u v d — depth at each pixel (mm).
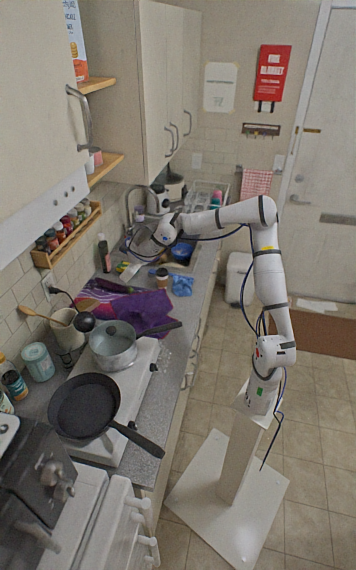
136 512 861
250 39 1858
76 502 696
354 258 2588
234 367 2306
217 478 1724
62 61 673
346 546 1519
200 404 2074
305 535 1549
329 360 2374
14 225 637
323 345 2478
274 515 1599
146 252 1121
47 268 1172
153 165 1393
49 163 684
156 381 1174
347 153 2118
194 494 1663
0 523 465
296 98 1990
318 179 2263
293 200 2394
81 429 940
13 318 1112
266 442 1893
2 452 516
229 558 1465
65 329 1193
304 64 1875
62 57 671
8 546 494
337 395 2148
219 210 971
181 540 1523
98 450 909
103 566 623
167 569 1441
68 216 1272
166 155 1546
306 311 2782
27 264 1140
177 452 1837
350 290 2793
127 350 1071
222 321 2665
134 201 2110
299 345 2472
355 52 1790
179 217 1041
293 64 1886
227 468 1406
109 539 652
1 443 524
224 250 2823
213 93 2073
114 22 1038
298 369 2305
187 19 1557
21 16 547
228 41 1886
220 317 2701
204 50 1940
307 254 2661
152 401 1111
